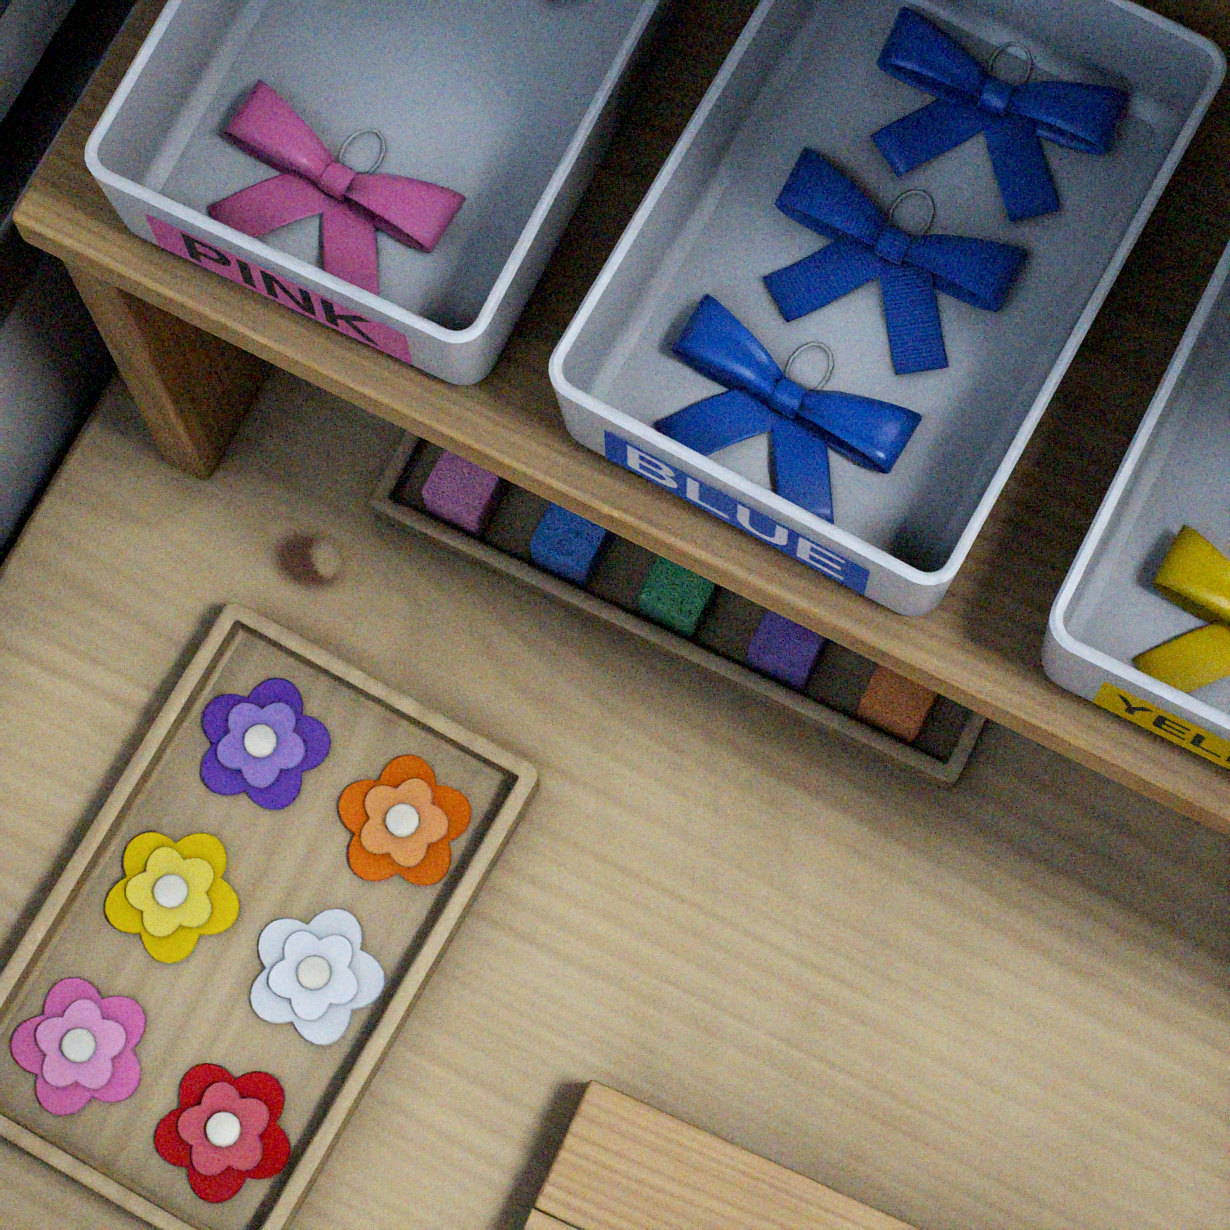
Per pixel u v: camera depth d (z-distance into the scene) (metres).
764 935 0.881
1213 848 0.887
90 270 0.736
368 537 0.915
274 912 0.879
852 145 0.727
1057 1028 0.873
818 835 0.889
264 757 0.886
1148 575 0.698
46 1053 0.863
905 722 0.873
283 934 0.874
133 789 0.880
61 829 0.891
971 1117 0.866
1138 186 0.724
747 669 0.890
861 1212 0.839
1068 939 0.880
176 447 0.893
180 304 0.724
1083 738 0.692
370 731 0.893
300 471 0.920
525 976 0.878
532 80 0.733
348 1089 0.854
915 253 0.712
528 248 0.683
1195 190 0.728
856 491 0.704
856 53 0.734
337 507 0.917
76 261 0.735
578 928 0.882
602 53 0.734
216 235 0.685
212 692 0.897
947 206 0.723
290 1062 0.867
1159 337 0.718
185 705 0.888
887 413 0.697
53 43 0.828
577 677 0.902
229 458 0.922
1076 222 0.722
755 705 0.900
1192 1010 0.874
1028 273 0.718
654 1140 0.844
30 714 0.900
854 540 0.663
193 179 0.726
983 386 0.711
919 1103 0.868
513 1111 0.868
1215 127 0.733
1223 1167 0.862
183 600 0.910
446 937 0.866
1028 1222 0.858
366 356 0.718
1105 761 0.692
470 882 0.870
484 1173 0.863
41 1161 0.864
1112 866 0.886
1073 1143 0.864
